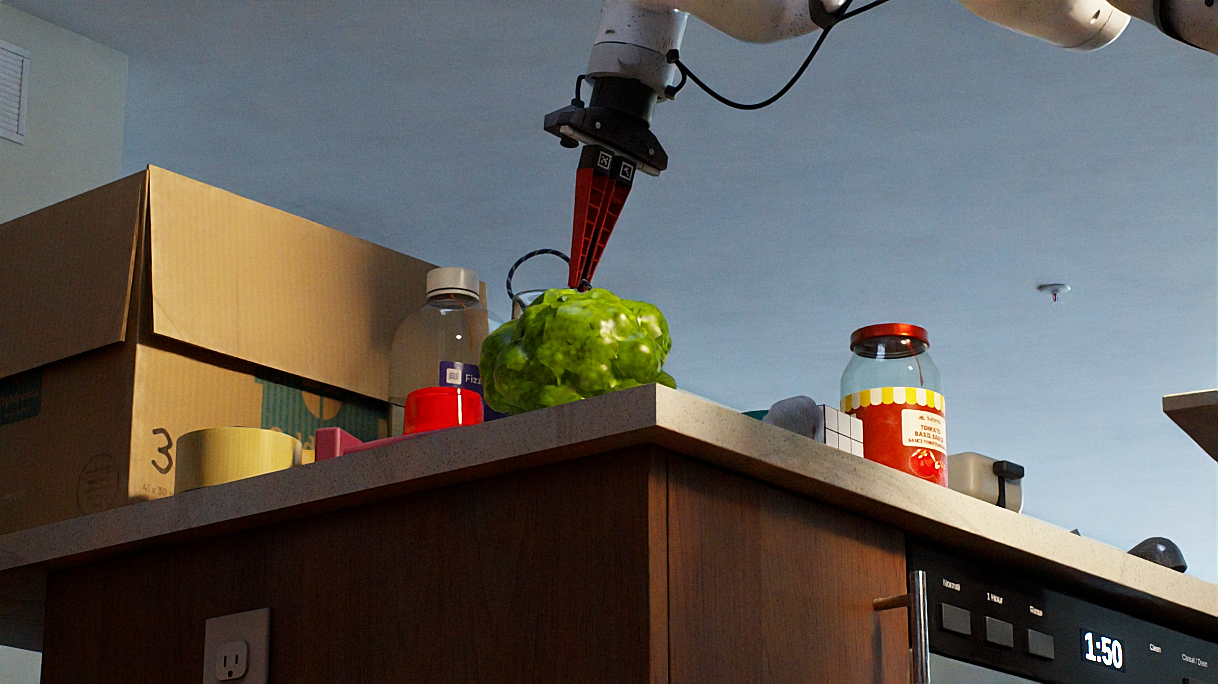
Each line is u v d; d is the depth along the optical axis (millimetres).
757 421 1826
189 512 2016
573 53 5317
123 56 5313
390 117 5639
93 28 5202
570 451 1797
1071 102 5558
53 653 2129
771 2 2234
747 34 2251
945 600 2032
